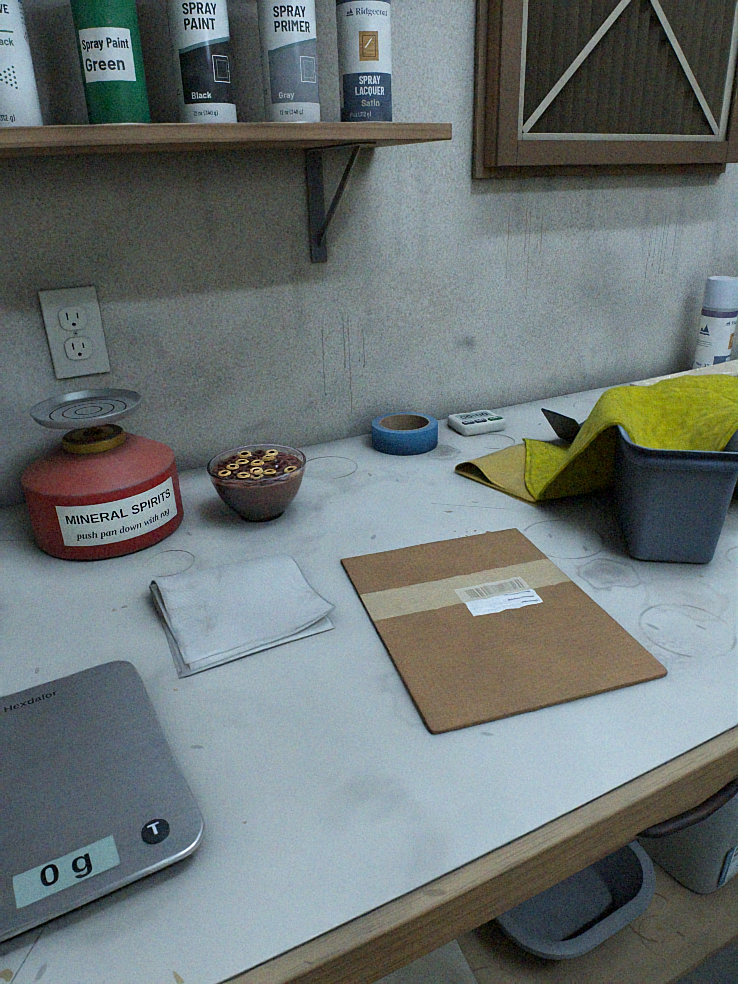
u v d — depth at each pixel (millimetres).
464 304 1144
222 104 752
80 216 849
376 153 986
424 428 1058
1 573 771
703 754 500
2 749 503
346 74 812
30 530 866
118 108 701
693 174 1260
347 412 1121
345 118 835
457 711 545
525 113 1040
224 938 389
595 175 1165
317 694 575
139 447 820
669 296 1345
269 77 771
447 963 910
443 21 957
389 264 1058
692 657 601
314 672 601
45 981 368
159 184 876
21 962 377
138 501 784
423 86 979
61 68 784
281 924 396
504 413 1222
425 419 1102
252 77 877
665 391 838
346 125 758
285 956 378
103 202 855
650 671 579
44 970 373
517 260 1158
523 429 1145
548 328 1241
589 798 470
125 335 925
